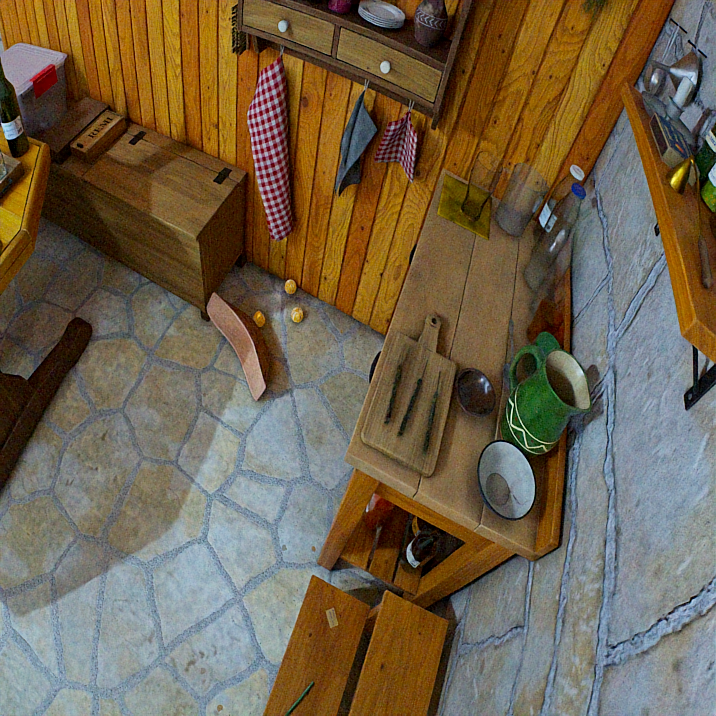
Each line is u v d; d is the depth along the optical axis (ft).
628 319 2.508
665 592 1.448
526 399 2.636
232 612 4.557
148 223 5.335
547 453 2.938
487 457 2.781
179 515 4.926
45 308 5.776
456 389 2.981
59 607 4.074
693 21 2.232
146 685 3.968
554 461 2.783
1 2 5.016
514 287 3.748
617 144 3.393
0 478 4.336
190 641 4.303
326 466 5.624
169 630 4.303
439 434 2.819
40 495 4.582
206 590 4.604
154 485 5.018
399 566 4.539
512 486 2.767
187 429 5.454
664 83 2.615
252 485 5.302
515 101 3.847
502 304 3.595
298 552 5.037
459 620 3.675
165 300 6.294
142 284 6.346
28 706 3.462
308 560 5.018
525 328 3.524
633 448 2.052
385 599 3.595
